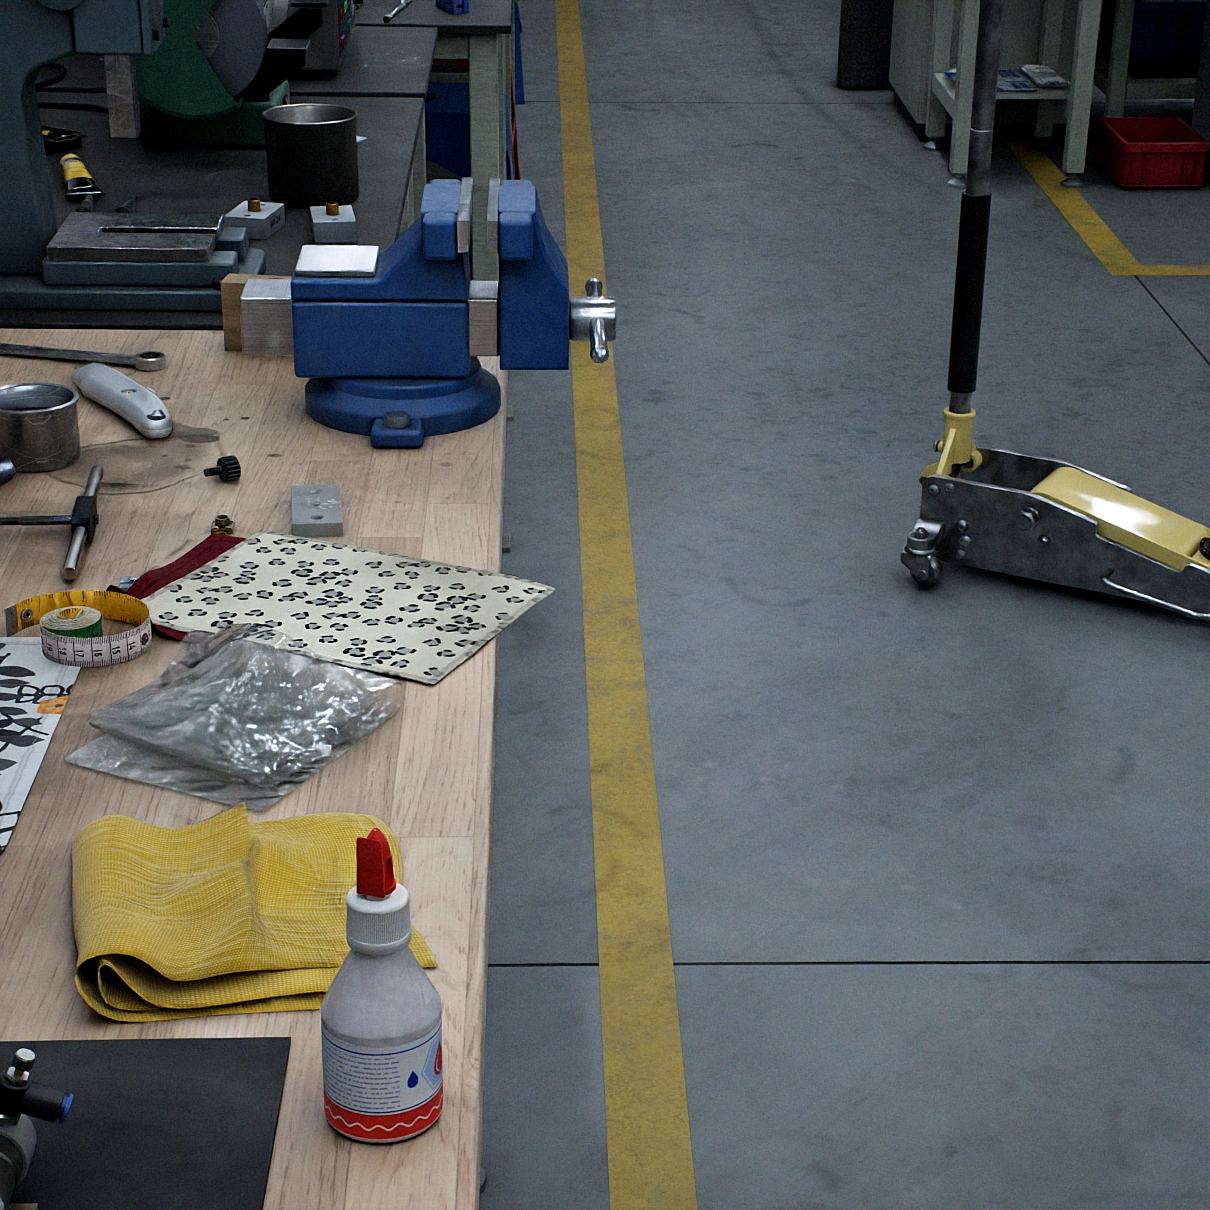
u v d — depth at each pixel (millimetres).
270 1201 919
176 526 1554
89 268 2056
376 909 919
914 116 6337
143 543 1526
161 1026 1027
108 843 1133
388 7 3454
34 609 1399
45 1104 891
